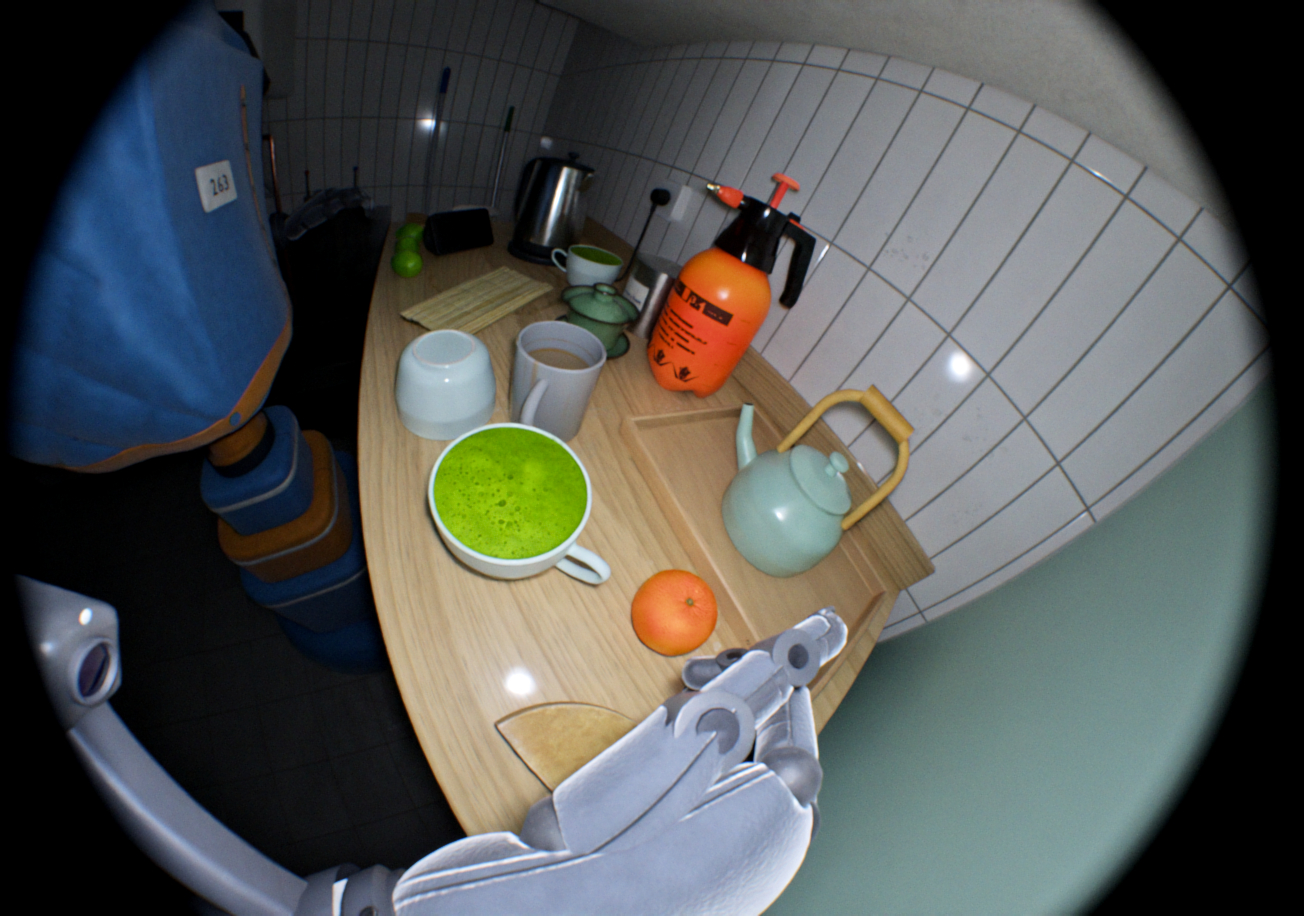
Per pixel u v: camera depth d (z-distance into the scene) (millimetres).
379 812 392
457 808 107
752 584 284
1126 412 114
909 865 68
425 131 713
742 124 389
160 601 327
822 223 361
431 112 667
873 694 284
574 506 203
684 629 193
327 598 455
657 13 287
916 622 349
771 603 277
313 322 969
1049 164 108
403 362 230
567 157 840
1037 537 209
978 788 82
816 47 233
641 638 207
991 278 212
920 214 252
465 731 141
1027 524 221
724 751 58
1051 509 195
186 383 111
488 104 749
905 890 54
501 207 1141
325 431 938
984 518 268
